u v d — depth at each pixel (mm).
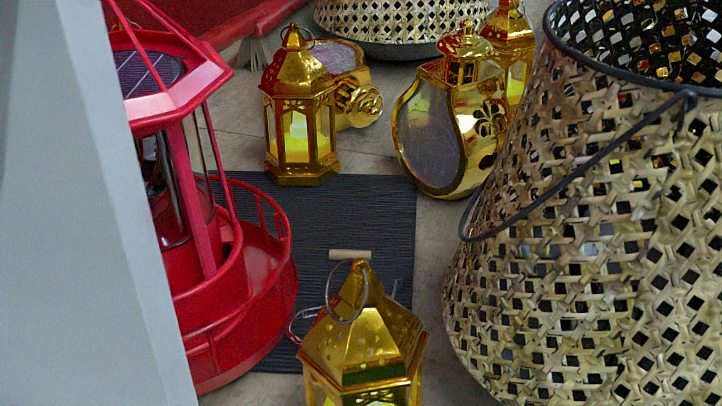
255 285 469
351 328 300
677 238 268
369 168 598
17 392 335
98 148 221
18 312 293
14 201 251
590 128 275
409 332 312
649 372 290
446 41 498
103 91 218
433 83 503
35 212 250
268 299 457
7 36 207
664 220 267
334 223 527
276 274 405
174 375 291
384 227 521
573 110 281
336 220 531
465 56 487
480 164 566
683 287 274
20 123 226
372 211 539
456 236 515
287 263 444
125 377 292
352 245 504
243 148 633
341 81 628
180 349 293
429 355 419
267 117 571
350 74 631
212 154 625
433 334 433
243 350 420
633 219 272
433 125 523
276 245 498
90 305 271
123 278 254
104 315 271
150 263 260
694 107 239
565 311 300
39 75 211
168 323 280
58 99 214
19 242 264
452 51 489
